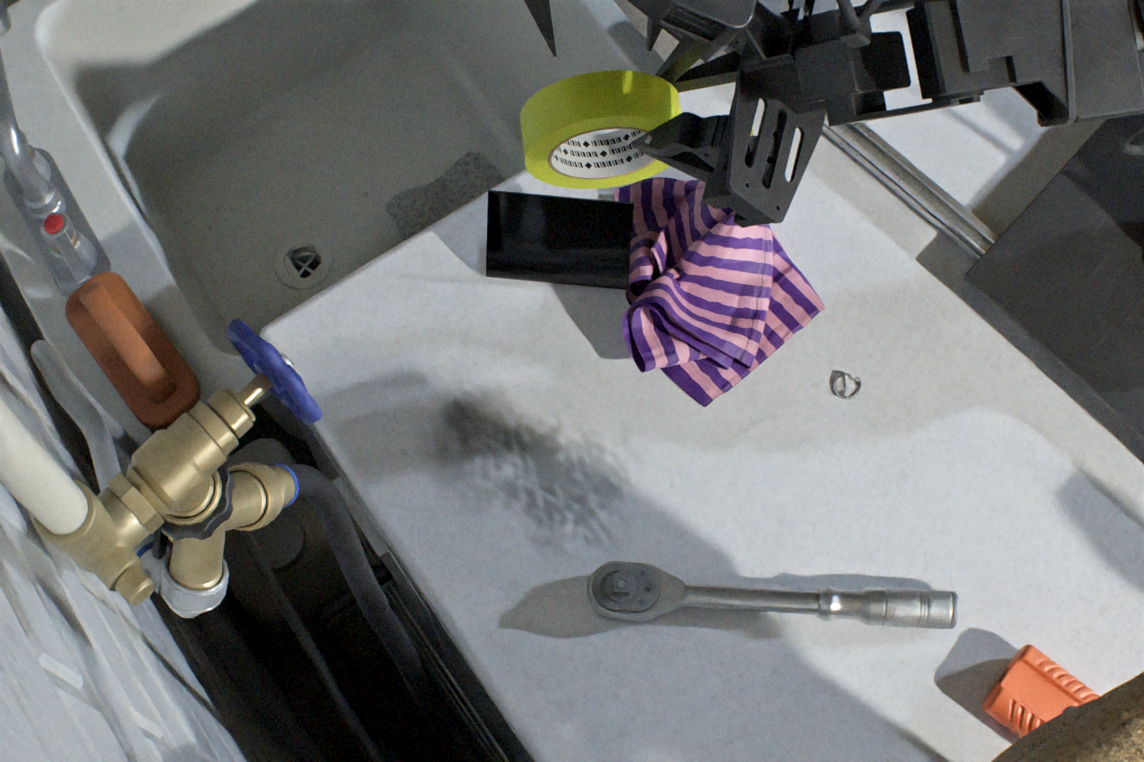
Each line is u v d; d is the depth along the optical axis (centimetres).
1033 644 105.5
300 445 214.1
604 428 111.1
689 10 70.7
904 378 112.7
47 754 52.4
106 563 61.2
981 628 106.0
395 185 170.5
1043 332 111.3
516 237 112.1
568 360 112.9
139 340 118.8
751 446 110.7
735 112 75.8
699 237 112.9
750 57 75.4
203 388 125.9
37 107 135.7
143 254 130.3
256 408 211.8
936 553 108.0
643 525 108.5
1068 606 106.5
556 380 112.4
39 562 74.3
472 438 110.7
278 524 178.7
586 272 113.6
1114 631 105.9
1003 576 107.4
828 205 117.8
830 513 109.0
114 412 125.0
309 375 112.3
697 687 104.4
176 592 71.1
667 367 112.6
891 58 73.4
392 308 114.3
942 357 113.4
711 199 77.0
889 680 104.6
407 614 142.8
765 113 77.3
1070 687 101.2
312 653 157.5
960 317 114.6
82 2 142.4
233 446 64.3
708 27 71.7
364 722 200.3
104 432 79.7
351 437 110.6
